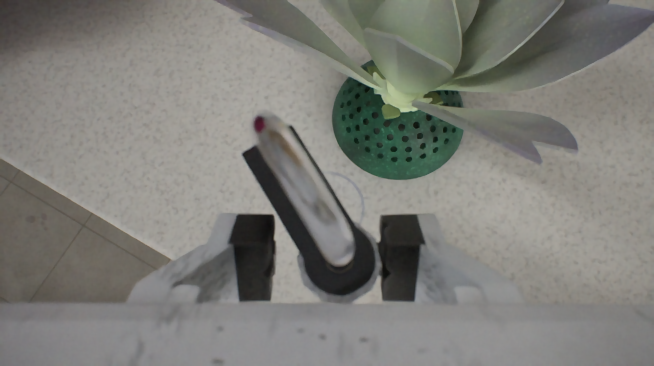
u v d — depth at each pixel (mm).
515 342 79
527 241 244
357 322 83
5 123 274
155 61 282
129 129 270
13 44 289
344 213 114
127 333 80
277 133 79
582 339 80
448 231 247
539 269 240
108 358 76
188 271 108
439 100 229
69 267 1167
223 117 270
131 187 261
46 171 265
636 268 239
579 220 246
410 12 197
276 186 114
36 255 1178
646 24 187
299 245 113
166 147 267
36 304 88
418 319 84
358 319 84
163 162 264
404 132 237
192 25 288
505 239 245
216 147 265
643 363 76
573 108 264
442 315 85
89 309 86
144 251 1171
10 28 293
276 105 271
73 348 77
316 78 275
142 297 100
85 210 1206
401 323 83
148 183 261
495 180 254
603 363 76
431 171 255
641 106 263
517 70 209
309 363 75
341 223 79
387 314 85
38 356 76
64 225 1197
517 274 240
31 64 285
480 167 256
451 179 255
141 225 254
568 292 237
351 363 75
